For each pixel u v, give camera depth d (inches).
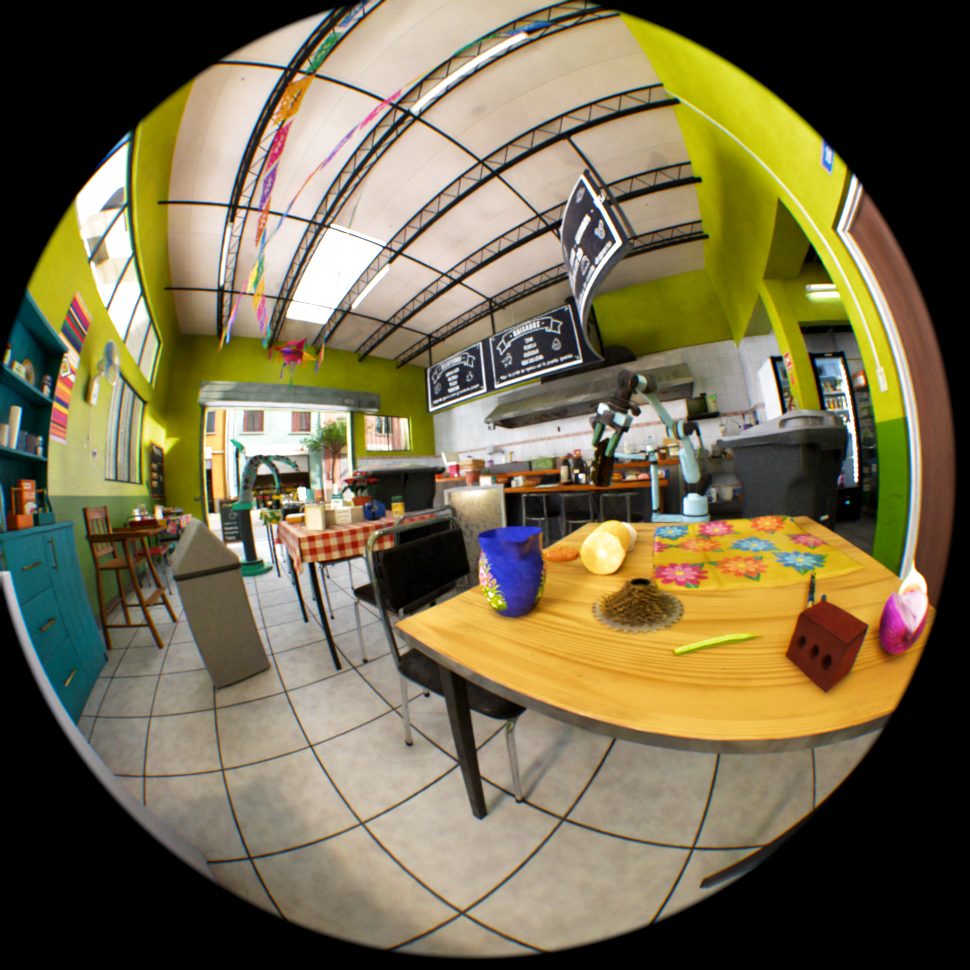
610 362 161.71
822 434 25.23
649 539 24.27
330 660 45.49
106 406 36.16
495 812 14.23
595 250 56.47
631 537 21.16
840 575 5.10
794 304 38.14
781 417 34.57
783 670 3.63
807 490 29.40
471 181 76.33
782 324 44.92
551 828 10.83
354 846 7.39
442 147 55.87
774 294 43.60
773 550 12.36
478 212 96.85
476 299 180.08
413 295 166.81
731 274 71.95
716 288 105.00
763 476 42.34
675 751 15.88
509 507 136.97
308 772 16.79
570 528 104.06
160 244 35.97
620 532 19.18
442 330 223.89
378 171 63.37
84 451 24.14
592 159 56.84
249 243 76.74
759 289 50.94
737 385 112.94
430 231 108.03
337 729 26.66
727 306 98.47
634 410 27.69
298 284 124.05
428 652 11.85
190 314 101.94
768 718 2.43
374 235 103.64
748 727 2.69
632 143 41.48
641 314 151.56
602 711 6.17
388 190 75.66
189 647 33.98
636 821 8.29
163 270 51.11
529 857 7.30
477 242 119.97
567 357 132.33
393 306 176.59
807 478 28.65
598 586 16.35
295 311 156.49
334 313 168.88
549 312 136.17
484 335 240.06
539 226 106.35
